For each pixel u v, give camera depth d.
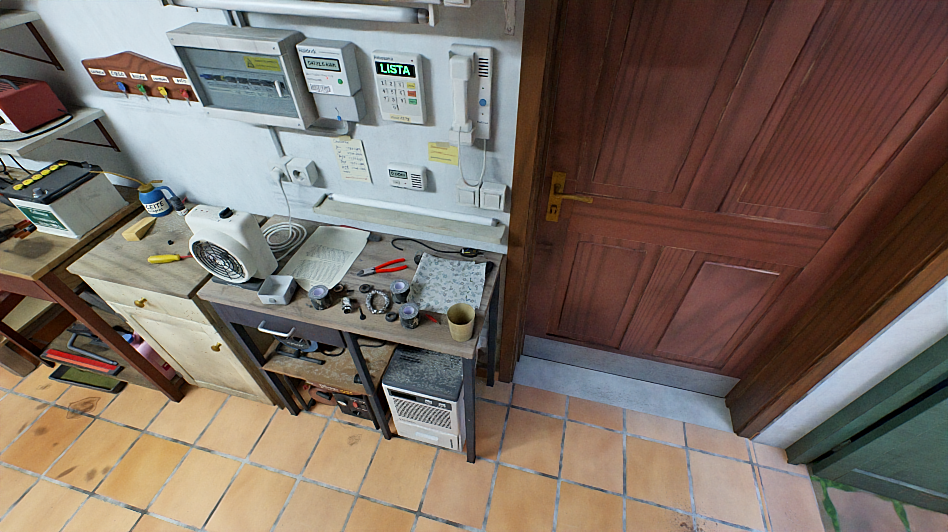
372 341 1.634
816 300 1.386
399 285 1.208
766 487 1.638
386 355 1.588
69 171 1.381
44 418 1.846
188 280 1.292
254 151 1.343
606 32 0.994
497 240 1.231
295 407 1.827
